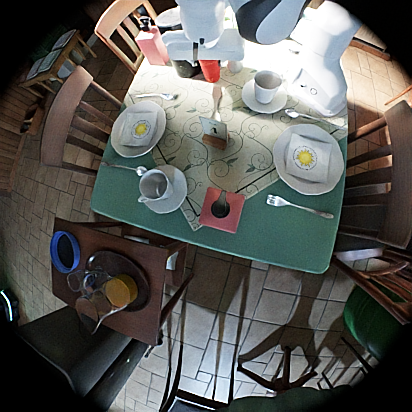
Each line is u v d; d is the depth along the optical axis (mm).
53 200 1447
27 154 1636
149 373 1125
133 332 482
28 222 1507
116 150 475
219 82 469
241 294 1100
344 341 881
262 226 413
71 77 402
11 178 1613
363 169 1044
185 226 442
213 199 305
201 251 1171
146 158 479
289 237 400
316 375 868
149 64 522
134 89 517
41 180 1516
